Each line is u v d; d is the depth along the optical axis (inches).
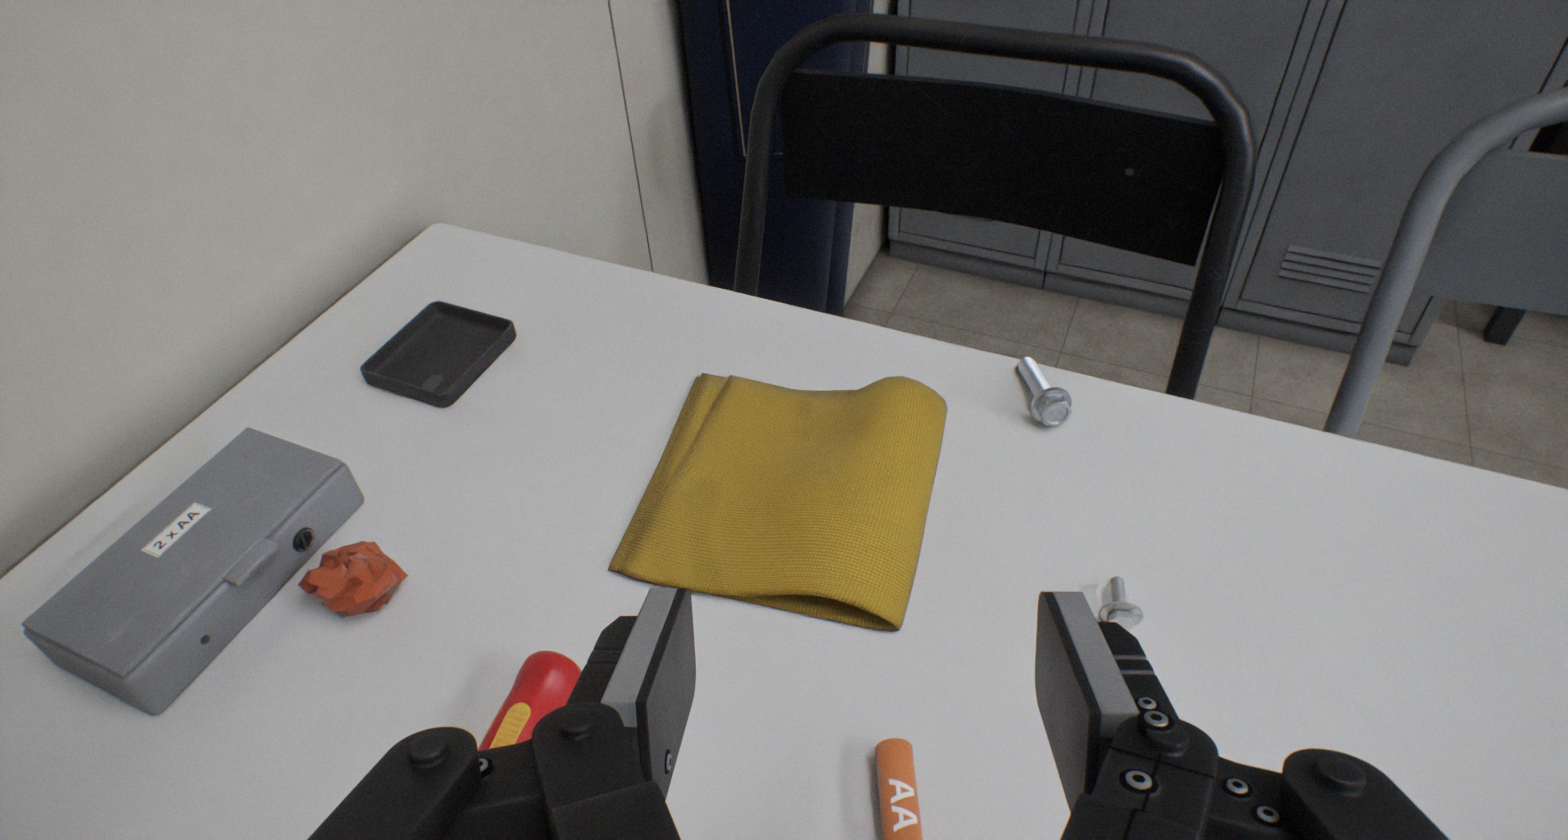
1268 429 19.19
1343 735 14.52
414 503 19.01
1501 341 62.28
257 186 21.95
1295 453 18.69
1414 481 18.02
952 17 58.85
